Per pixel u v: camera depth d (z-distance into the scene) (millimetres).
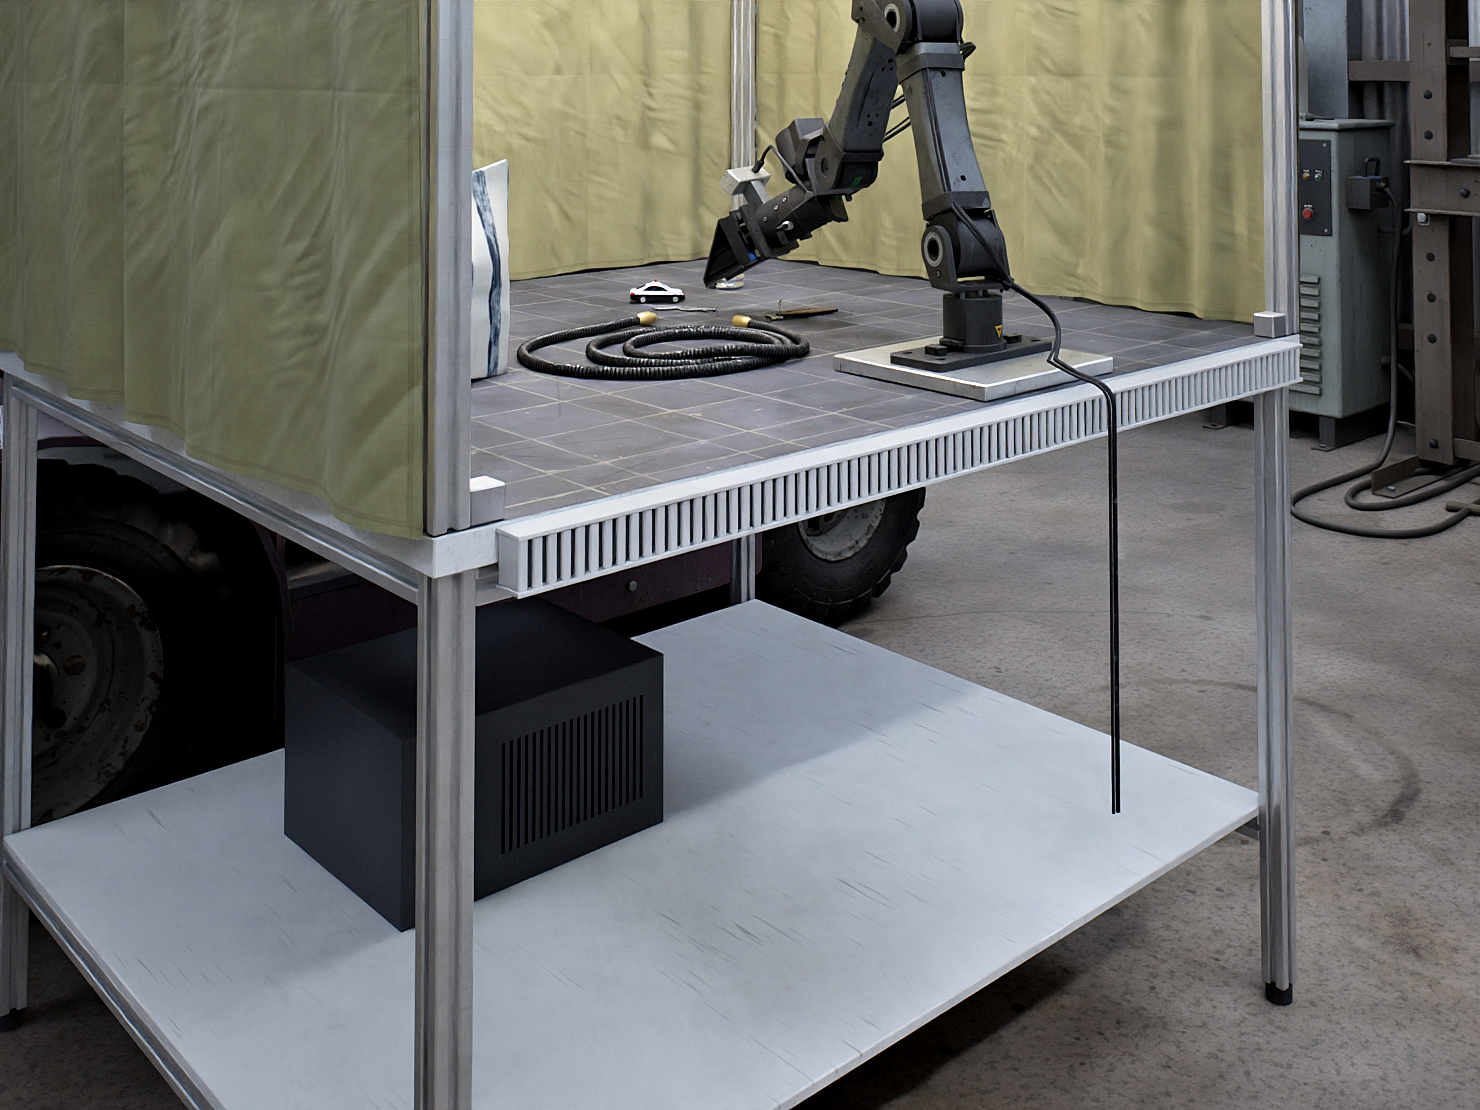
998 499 3986
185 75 1388
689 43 2612
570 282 2334
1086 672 2859
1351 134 4564
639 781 1814
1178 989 1883
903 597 3259
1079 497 4003
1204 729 2615
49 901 1681
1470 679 2825
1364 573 3409
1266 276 1898
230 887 1693
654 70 2587
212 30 1318
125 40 1453
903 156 2410
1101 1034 1796
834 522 3184
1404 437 4637
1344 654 2944
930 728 2094
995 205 2292
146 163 1428
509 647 1864
